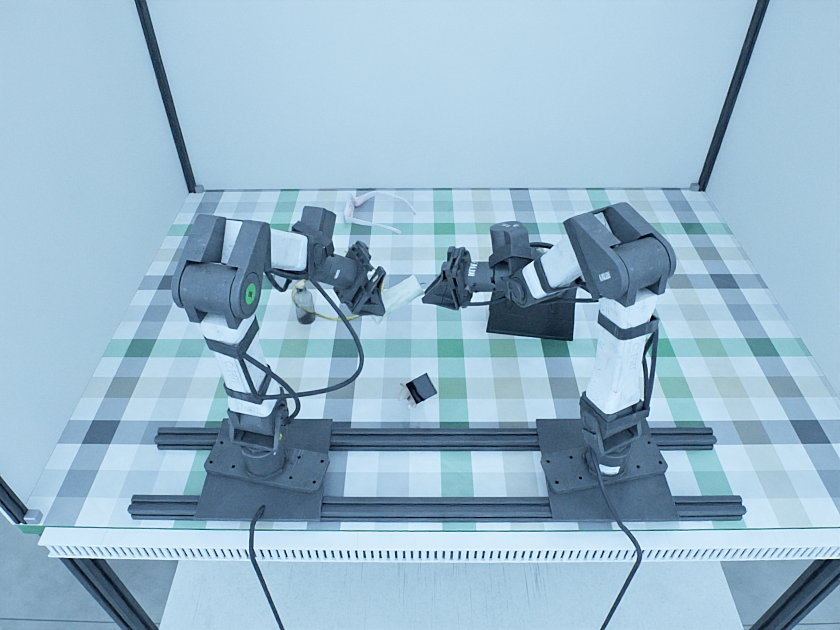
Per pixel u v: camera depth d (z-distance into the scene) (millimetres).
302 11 1413
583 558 960
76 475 1038
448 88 1535
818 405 1134
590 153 1651
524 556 957
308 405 1150
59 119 1094
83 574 1122
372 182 1718
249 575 1581
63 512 986
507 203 1665
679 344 1258
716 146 1615
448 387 1179
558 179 1706
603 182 1710
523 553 954
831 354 1168
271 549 945
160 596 1781
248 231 752
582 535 953
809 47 1225
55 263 1086
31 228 1016
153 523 971
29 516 961
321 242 1014
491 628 1477
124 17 1333
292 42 1461
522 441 1048
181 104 1567
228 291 724
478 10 1409
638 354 844
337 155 1662
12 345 967
